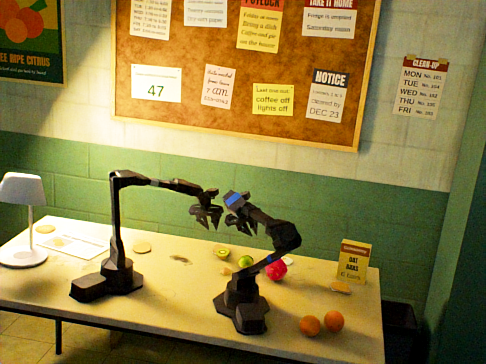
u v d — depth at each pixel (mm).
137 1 2852
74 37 2983
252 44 2814
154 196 3177
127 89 3002
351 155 2908
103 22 2931
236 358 3143
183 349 3177
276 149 2969
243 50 2831
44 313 2113
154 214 3211
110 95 3021
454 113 2757
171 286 2314
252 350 2001
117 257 2228
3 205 3370
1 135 3232
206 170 3074
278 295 2322
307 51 2778
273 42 2792
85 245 2579
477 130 2497
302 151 2947
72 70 3040
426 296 3066
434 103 2757
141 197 3193
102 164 3175
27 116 3168
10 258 2383
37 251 2464
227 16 2796
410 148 2844
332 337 2074
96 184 3219
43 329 3244
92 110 3088
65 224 2788
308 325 2032
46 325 3282
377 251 3039
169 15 2845
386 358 2875
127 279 2265
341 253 2462
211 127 2982
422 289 3058
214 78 2898
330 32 2731
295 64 2806
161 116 3013
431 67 2710
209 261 2550
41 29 3000
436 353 2664
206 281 2378
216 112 2952
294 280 2454
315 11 2714
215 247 2655
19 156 3253
